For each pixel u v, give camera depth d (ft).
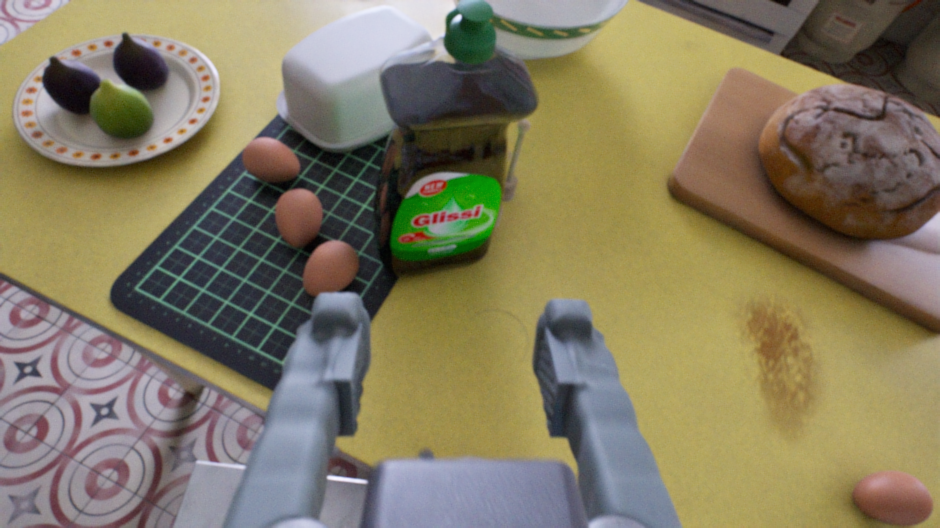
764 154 1.995
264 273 1.650
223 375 1.489
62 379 3.779
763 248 1.957
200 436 3.705
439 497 0.247
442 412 1.514
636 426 0.474
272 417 0.452
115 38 1.996
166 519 3.435
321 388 0.483
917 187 1.767
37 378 3.761
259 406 1.460
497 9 2.417
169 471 3.574
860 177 1.770
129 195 1.737
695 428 1.583
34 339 3.891
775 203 1.978
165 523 3.424
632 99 2.274
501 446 1.487
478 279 1.743
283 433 0.434
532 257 1.812
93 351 3.901
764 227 1.913
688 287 1.830
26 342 3.874
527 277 1.770
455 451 1.465
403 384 1.540
